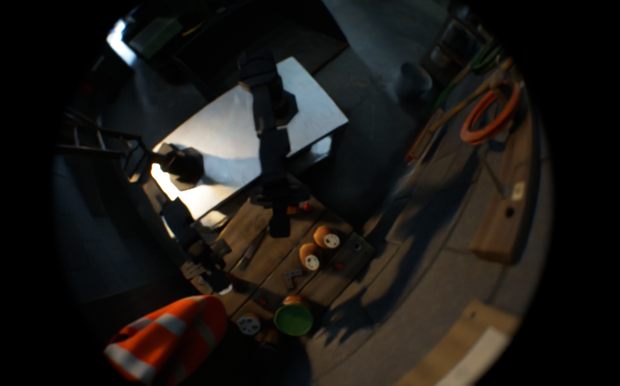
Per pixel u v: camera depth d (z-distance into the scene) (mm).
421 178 781
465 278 236
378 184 1383
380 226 866
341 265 657
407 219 647
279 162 416
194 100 1516
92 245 694
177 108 1518
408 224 612
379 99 1449
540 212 127
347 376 280
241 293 682
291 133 882
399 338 270
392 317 339
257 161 875
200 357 349
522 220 147
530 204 148
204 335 436
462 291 223
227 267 694
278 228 468
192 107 1509
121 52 1782
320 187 1396
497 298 145
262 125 434
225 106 912
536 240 119
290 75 916
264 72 468
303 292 676
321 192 1392
